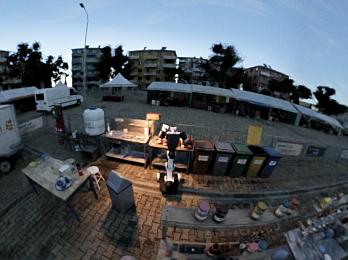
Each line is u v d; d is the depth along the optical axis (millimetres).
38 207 1496
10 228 801
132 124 3580
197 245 945
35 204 1519
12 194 1391
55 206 1705
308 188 2430
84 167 3095
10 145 2032
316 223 685
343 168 2956
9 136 1996
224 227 897
